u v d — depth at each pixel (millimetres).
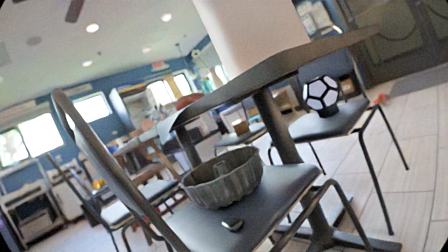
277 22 370
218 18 396
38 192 3028
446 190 743
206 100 439
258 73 320
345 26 3024
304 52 331
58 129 3942
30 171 3510
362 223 861
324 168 1502
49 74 3312
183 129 1398
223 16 388
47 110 3850
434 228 626
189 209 683
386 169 1127
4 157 3383
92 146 316
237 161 758
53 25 2289
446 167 862
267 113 793
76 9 1953
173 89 5489
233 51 402
